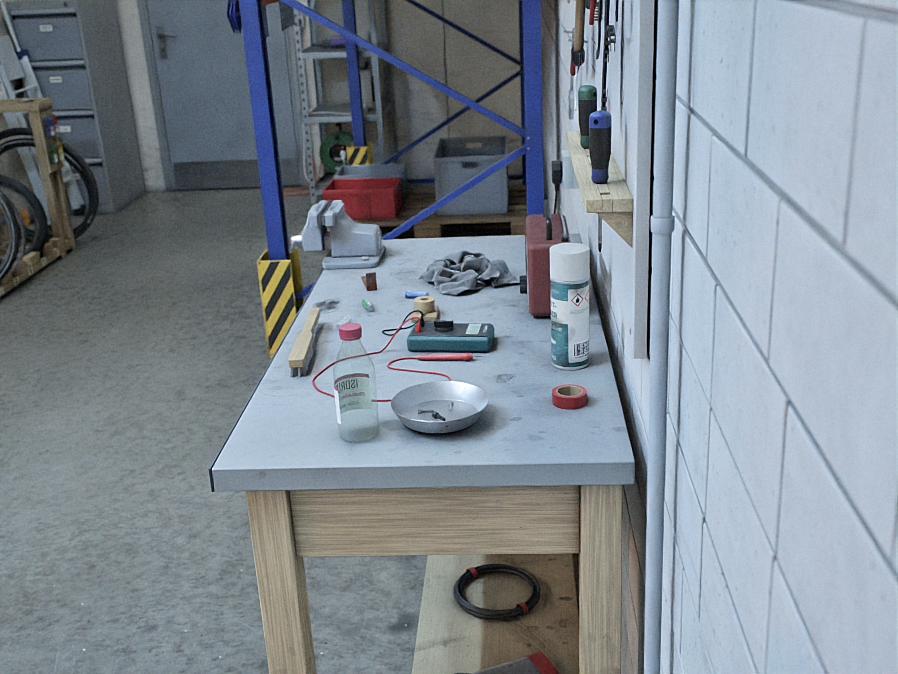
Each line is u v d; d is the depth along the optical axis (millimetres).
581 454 1465
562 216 2066
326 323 2028
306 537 1546
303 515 1533
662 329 1125
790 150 668
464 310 2061
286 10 4566
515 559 2338
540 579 2261
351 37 3854
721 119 885
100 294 5132
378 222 5632
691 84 1030
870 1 516
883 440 508
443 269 2201
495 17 6789
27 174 6615
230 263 5538
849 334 556
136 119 7154
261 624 2553
